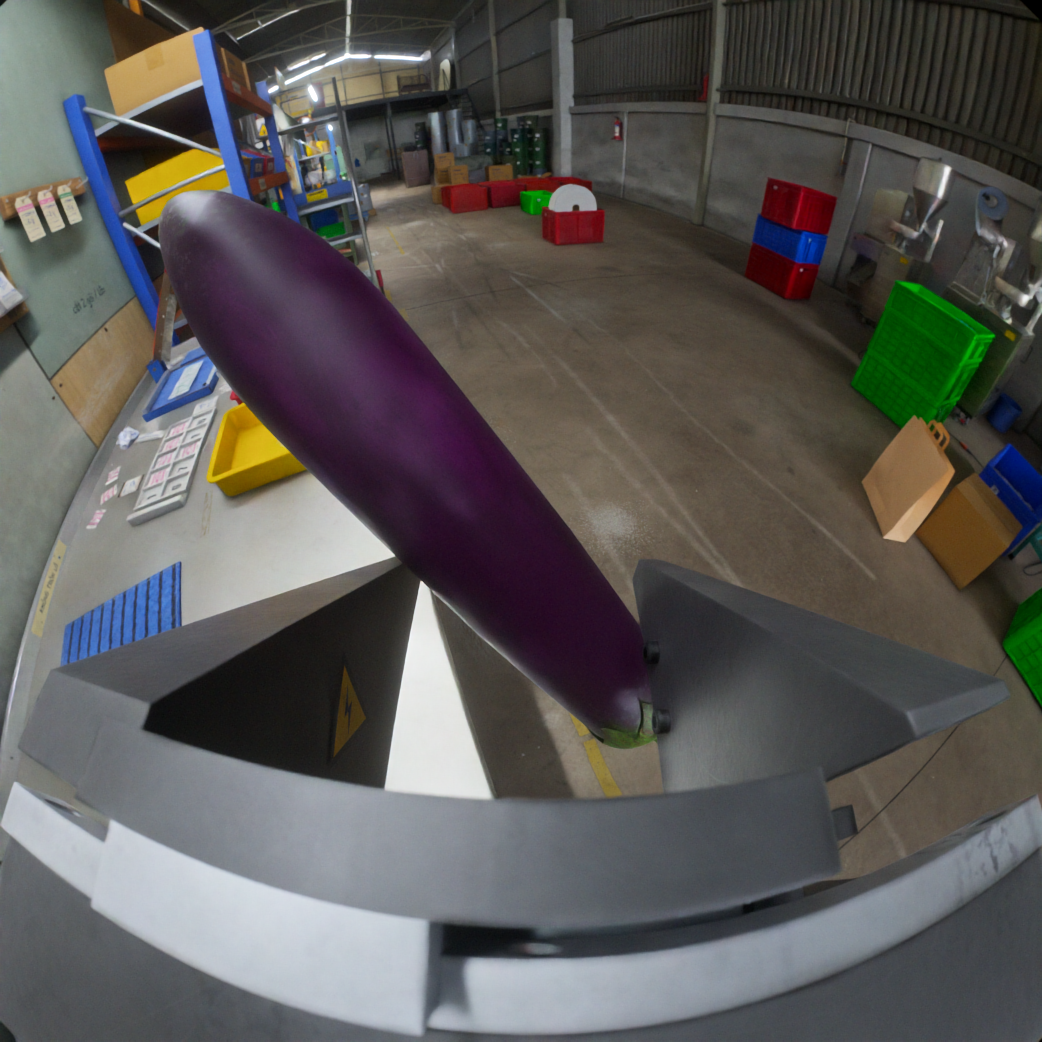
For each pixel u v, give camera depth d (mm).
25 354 424
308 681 55
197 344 987
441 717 361
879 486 1470
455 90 10323
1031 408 1723
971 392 1764
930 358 1521
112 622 419
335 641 66
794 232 2622
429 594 444
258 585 458
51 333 494
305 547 492
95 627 413
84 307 597
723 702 61
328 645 63
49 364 496
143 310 867
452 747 344
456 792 318
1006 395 1845
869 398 2032
